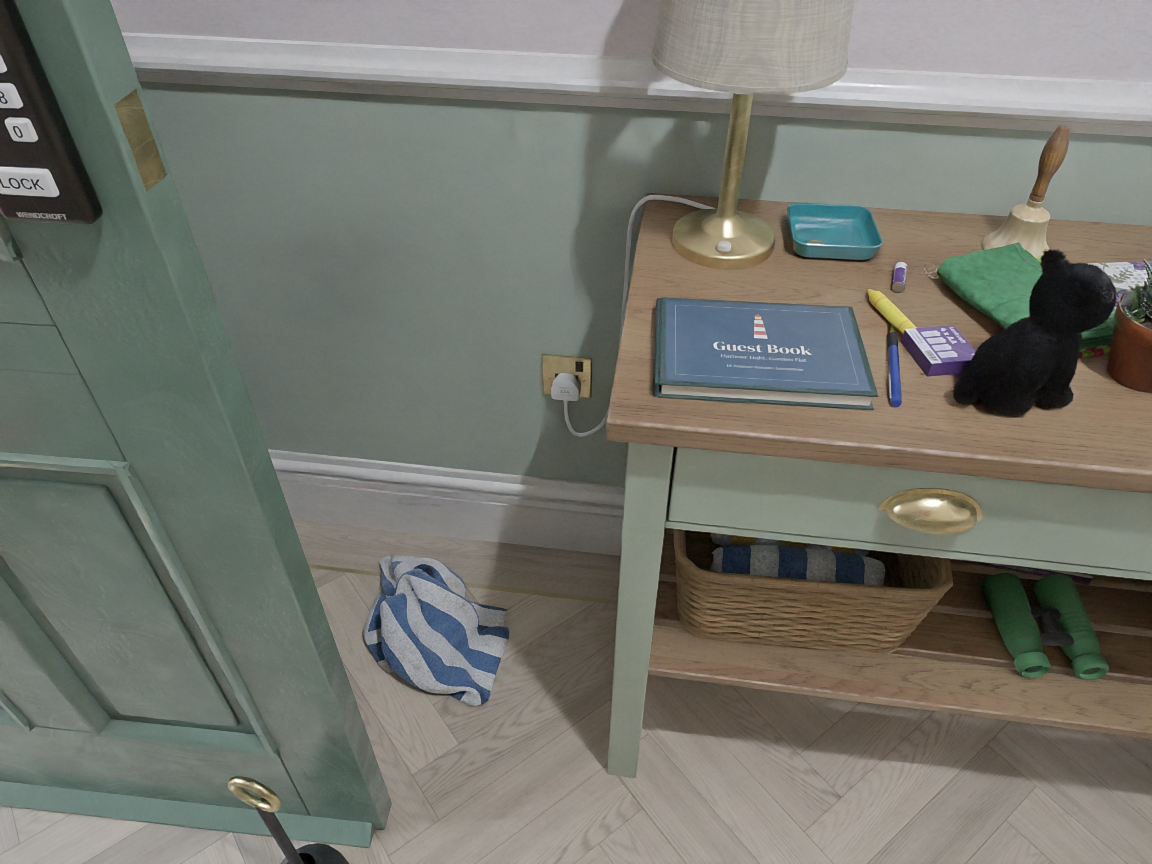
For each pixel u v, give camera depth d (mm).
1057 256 734
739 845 1260
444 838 1267
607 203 1179
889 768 1351
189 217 1297
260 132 1182
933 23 965
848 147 1076
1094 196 1074
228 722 1091
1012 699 1104
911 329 875
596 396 1427
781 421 791
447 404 1490
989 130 1037
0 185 531
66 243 586
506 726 1405
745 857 1247
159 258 586
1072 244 1045
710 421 790
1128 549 840
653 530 920
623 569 975
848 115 1039
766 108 1047
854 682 1123
